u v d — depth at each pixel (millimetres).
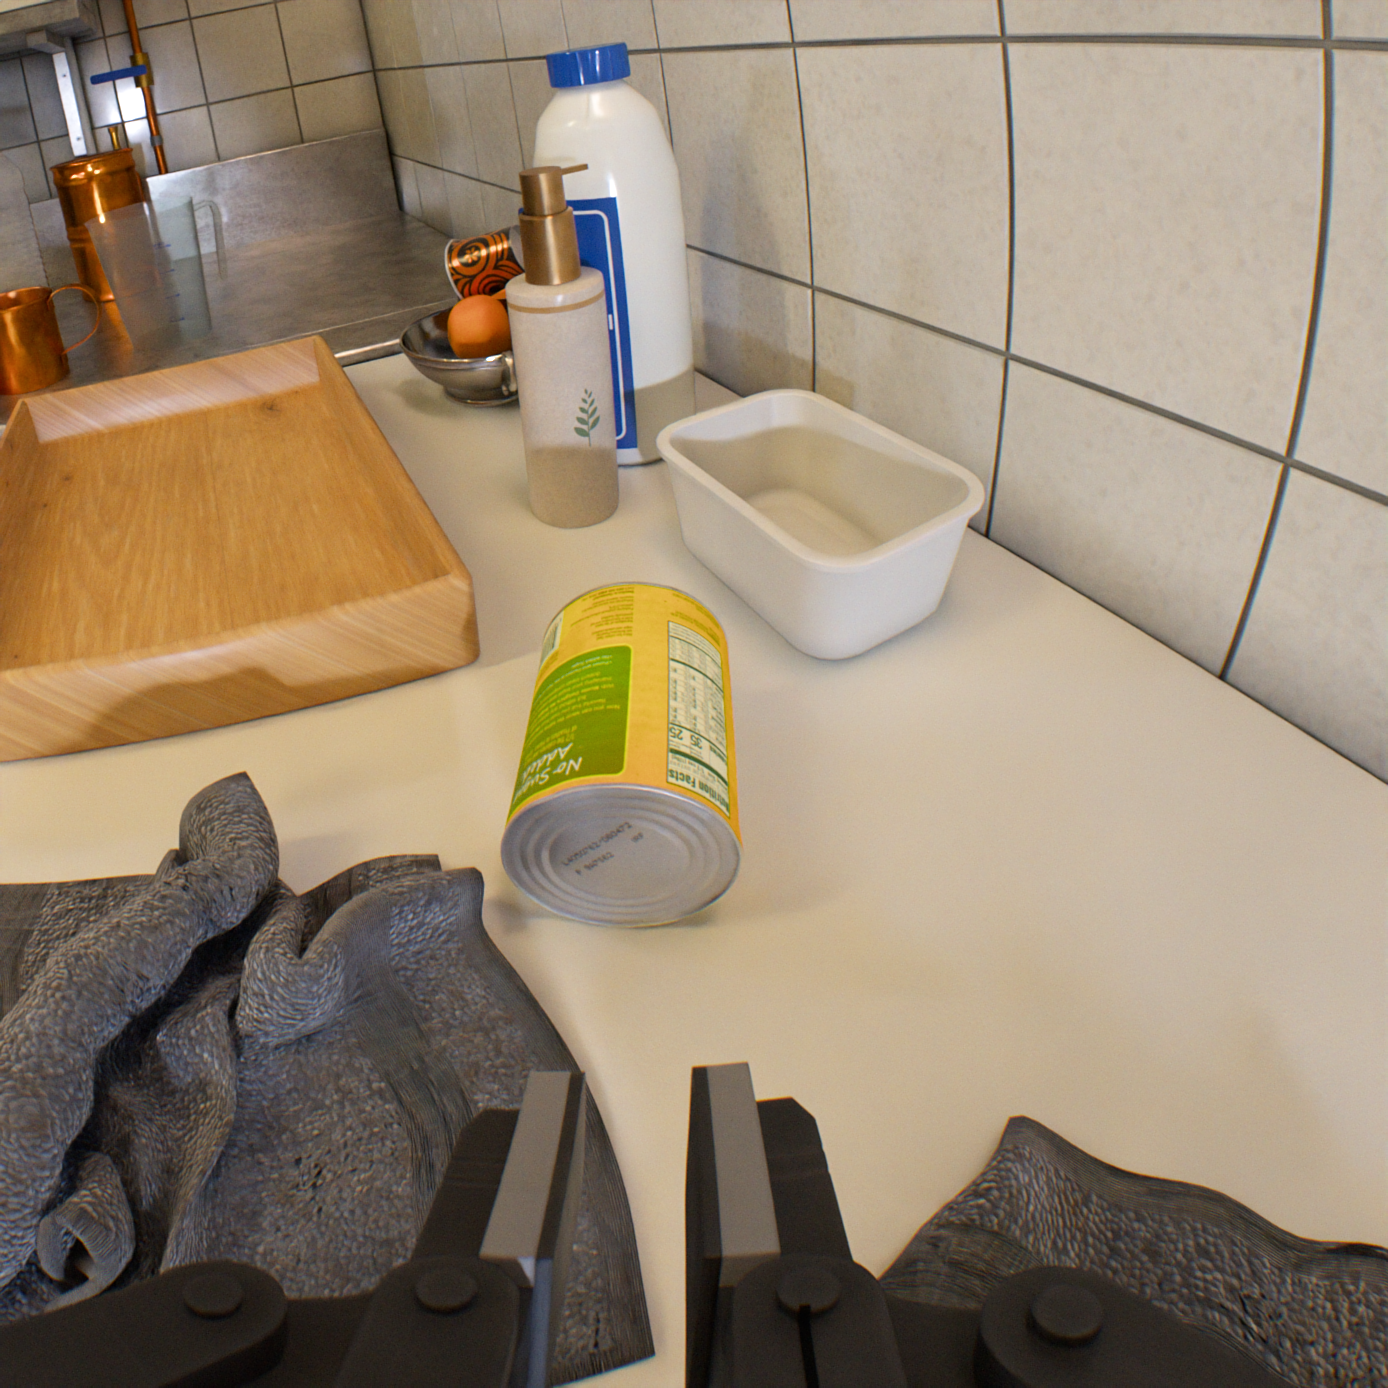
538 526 466
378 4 1336
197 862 235
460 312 668
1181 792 153
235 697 354
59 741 349
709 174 550
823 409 389
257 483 583
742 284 534
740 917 199
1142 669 209
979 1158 91
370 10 1395
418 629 357
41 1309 109
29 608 471
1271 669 159
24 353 897
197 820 263
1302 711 141
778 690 291
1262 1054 67
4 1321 105
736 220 528
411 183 1386
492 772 297
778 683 295
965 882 173
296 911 224
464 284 691
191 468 627
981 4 293
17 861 289
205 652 348
